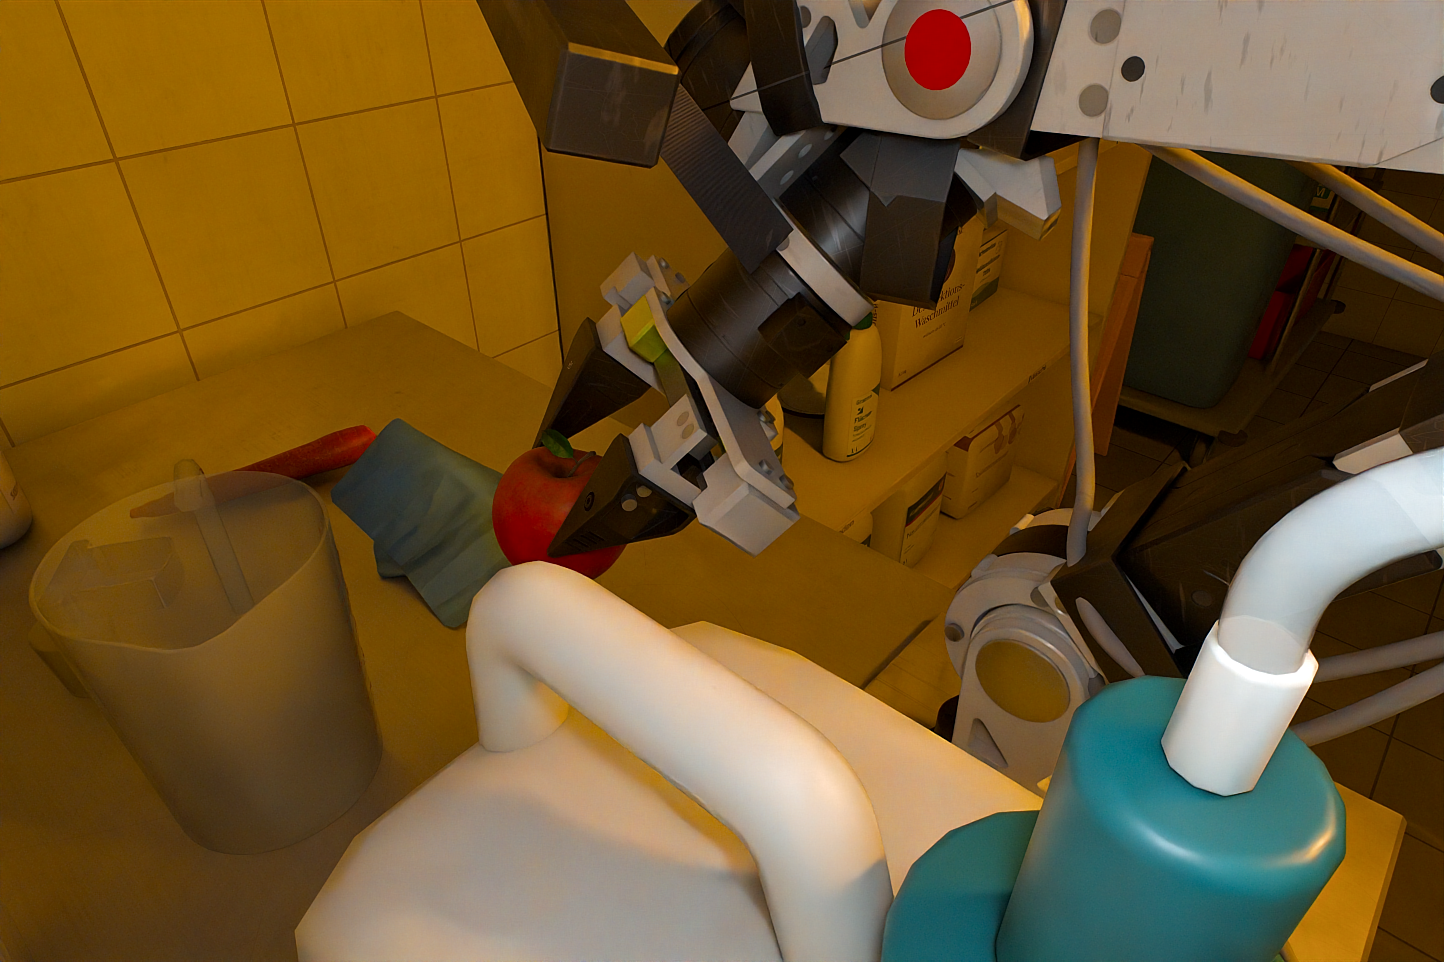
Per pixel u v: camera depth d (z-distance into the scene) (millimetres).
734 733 140
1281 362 2339
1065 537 346
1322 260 2569
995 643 336
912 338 1507
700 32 324
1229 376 2122
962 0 241
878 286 323
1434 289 272
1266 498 257
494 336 1078
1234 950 84
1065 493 2142
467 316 1037
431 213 952
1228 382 2149
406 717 501
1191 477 321
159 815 450
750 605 575
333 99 831
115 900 413
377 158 884
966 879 126
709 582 593
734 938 154
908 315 1465
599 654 155
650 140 225
